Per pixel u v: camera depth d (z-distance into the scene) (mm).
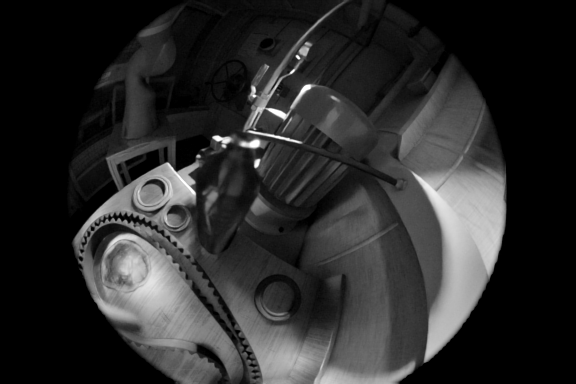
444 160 99
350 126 175
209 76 1046
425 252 65
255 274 176
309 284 208
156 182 160
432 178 123
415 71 220
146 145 284
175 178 194
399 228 156
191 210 183
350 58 582
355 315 110
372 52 457
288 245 404
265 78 925
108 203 60
